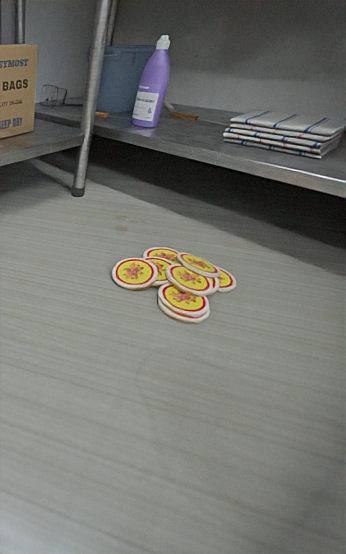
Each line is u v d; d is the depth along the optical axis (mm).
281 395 468
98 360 523
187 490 373
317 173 640
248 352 530
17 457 405
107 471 391
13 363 521
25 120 915
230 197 1019
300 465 393
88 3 1305
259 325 578
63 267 731
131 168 1252
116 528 346
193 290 613
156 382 488
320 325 576
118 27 1387
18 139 888
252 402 460
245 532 342
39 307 626
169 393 473
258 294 645
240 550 330
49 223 902
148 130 941
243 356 524
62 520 353
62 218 925
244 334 562
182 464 396
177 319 588
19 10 1089
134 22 1327
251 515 353
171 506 361
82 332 572
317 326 574
